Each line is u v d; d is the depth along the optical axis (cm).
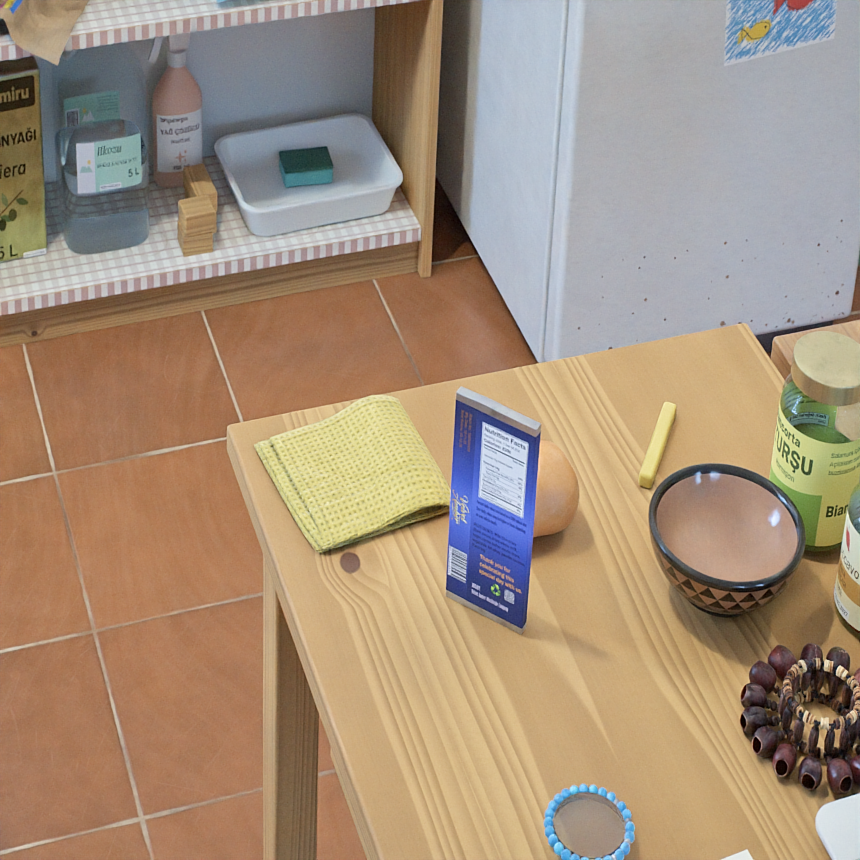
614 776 165.2
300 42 372.2
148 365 342.4
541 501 182.5
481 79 352.0
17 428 328.1
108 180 344.1
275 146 372.8
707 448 197.4
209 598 301.5
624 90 315.6
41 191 343.4
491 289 364.7
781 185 334.9
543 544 185.7
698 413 201.5
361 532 184.1
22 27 320.4
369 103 383.0
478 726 168.5
